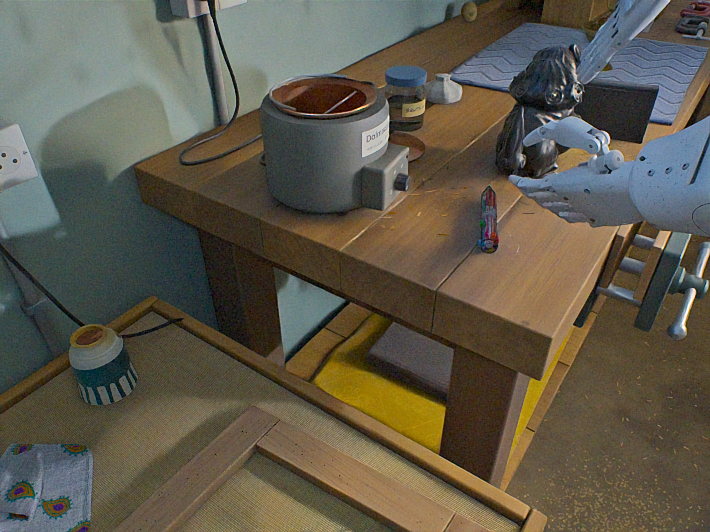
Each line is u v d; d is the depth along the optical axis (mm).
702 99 2130
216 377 824
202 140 900
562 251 660
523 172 817
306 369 1364
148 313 944
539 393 1295
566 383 1608
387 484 664
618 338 1750
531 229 698
